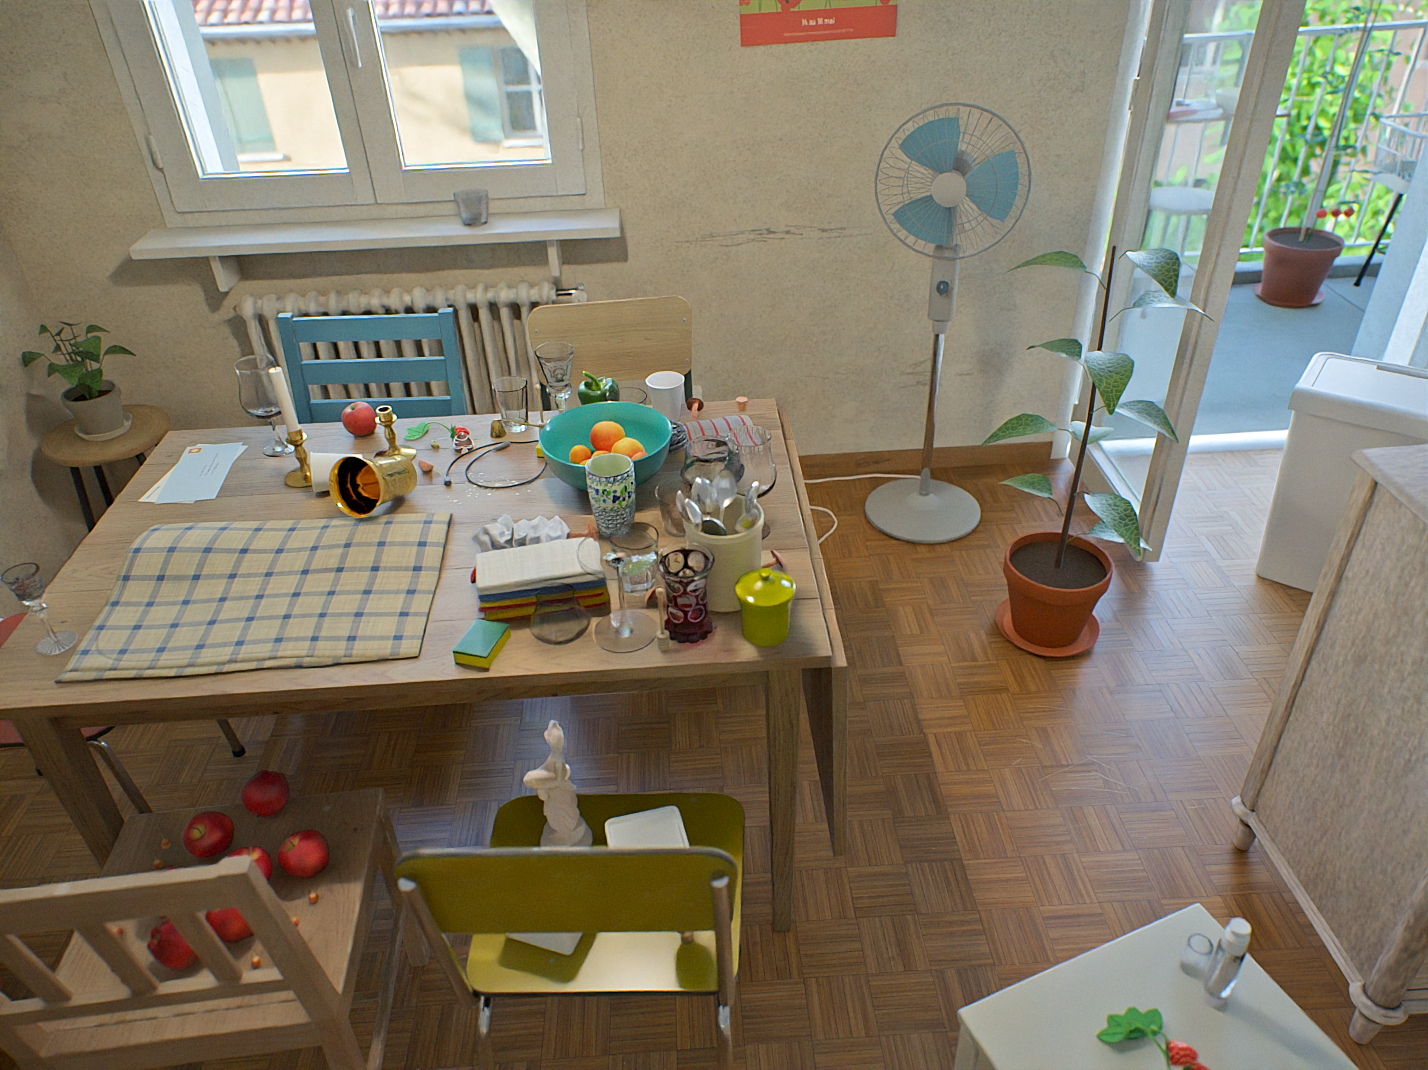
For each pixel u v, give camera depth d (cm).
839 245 303.7
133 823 176.7
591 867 122.0
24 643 169.1
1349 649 177.6
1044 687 260.0
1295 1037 140.2
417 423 225.6
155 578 178.9
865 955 201.6
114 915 123.0
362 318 253.7
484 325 298.7
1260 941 201.7
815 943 204.1
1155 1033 140.6
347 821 175.2
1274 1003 144.0
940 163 260.0
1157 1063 137.8
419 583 177.4
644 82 276.2
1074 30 275.0
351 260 298.8
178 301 303.0
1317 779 189.2
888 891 213.1
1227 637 273.0
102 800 177.7
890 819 228.0
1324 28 409.2
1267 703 253.1
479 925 133.0
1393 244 359.7
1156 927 153.9
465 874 123.5
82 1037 146.2
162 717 167.2
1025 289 314.5
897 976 197.9
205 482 207.9
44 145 277.8
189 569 180.1
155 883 119.6
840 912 209.5
